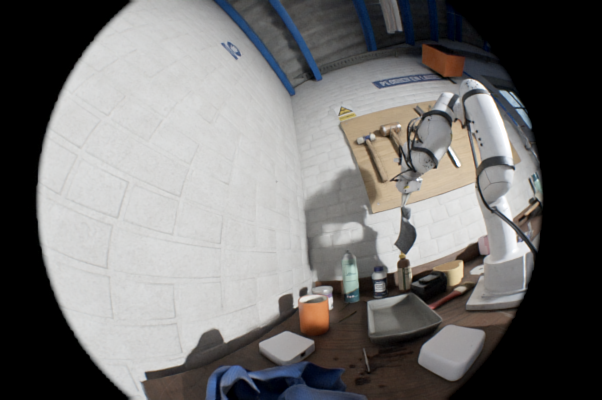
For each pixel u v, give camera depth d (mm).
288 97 1258
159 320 101
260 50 822
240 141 416
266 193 487
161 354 65
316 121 1014
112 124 81
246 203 380
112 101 67
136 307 79
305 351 158
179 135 219
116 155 98
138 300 87
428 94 545
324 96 1089
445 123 171
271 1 376
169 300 133
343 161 785
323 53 1060
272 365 130
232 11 383
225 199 314
